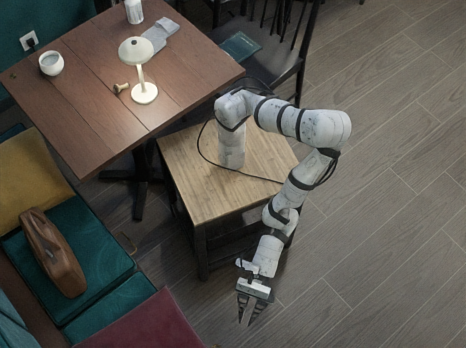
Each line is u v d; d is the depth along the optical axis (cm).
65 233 180.2
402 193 240.3
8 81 169.8
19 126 196.9
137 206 232.2
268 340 214.3
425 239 231.9
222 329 215.8
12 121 253.2
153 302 161.4
